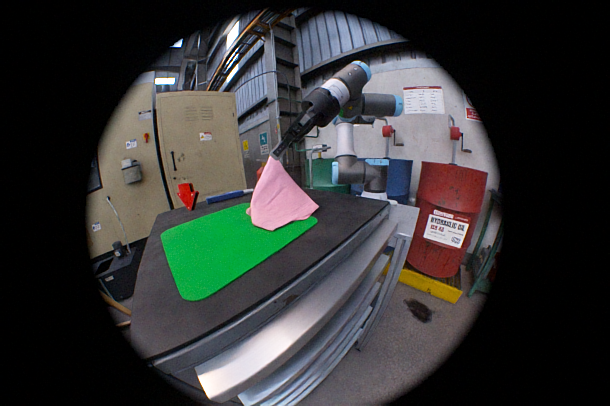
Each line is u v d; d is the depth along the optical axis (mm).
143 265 159
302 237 218
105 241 974
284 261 169
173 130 1302
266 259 175
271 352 102
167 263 168
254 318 115
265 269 158
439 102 864
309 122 229
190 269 156
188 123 1390
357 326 379
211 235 238
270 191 295
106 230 978
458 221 722
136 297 106
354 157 507
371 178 502
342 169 513
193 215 356
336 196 423
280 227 251
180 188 381
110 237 1022
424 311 799
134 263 1048
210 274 149
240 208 371
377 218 286
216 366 85
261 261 169
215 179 1803
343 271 190
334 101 244
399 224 439
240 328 107
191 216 349
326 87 243
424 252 976
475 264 849
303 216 285
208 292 125
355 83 243
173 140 1338
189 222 304
